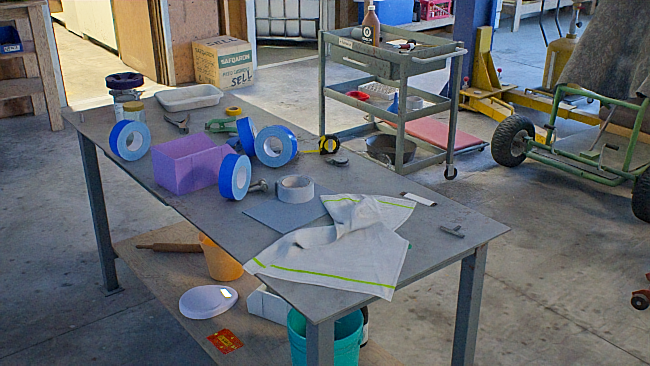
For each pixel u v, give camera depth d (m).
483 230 1.773
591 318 2.781
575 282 3.023
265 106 5.294
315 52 6.877
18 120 4.989
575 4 5.041
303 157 2.228
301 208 1.881
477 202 3.750
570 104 5.162
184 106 2.652
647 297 2.828
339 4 6.754
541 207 3.694
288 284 1.541
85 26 7.108
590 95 3.719
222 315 2.444
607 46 3.808
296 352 2.021
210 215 1.852
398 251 1.667
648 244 3.331
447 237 1.739
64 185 3.960
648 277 2.993
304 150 2.284
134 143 2.225
